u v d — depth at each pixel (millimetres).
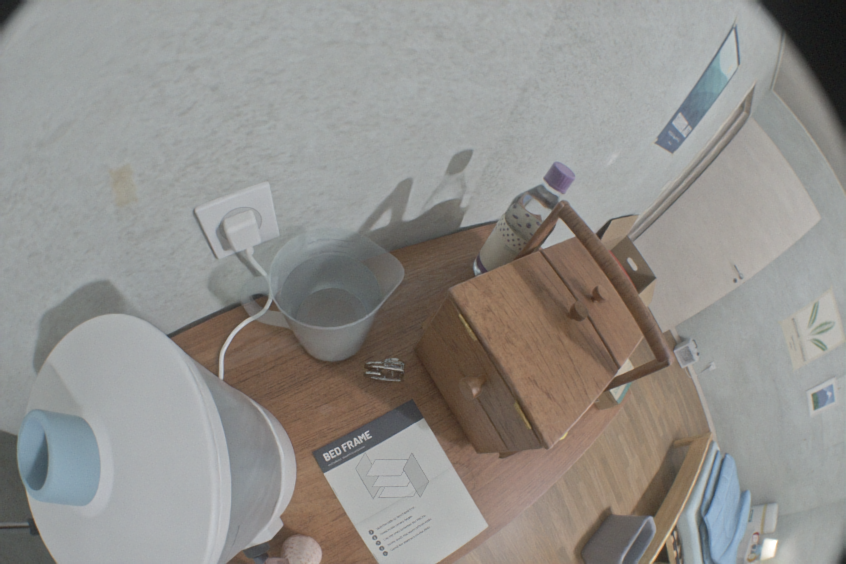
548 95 274
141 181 164
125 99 95
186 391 112
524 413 231
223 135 181
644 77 238
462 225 532
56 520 60
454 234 508
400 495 324
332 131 237
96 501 73
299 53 145
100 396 96
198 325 364
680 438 1551
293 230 340
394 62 186
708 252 1265
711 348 1588
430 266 467
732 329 1320
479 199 472
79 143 91
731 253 1052
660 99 300
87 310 221
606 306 293
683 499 963
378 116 242
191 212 230
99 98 77
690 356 1765
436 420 371
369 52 168
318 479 319
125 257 214
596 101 299
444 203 441
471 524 320
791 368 683
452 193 424
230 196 237
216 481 102
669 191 1424
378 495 321
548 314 267
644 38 147
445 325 291
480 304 256
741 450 1253
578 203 684
